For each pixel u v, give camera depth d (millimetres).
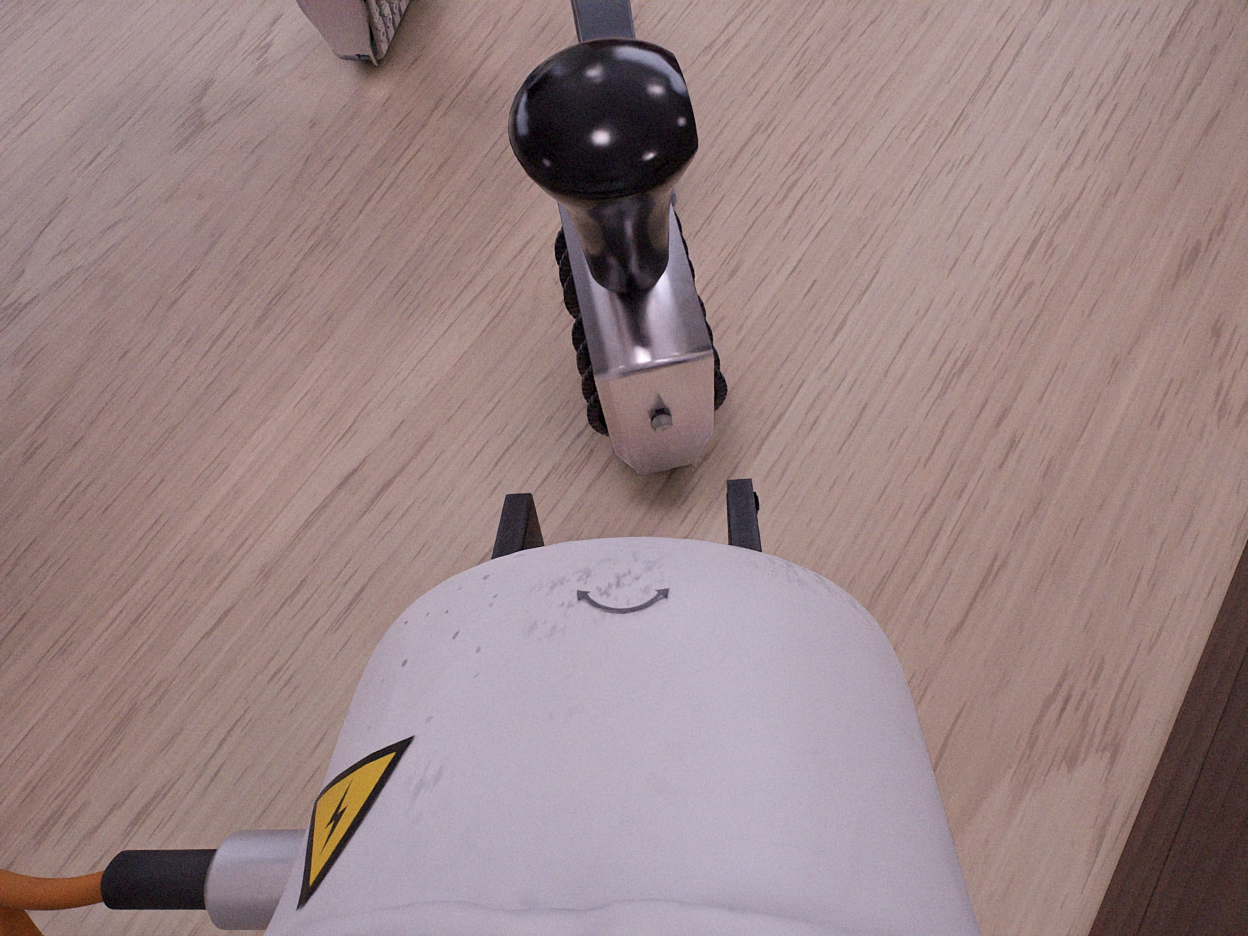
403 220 248
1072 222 223
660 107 123
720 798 73
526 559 102
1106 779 169
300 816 183
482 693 86
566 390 219
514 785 76
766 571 99
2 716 199
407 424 220
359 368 228
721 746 78
